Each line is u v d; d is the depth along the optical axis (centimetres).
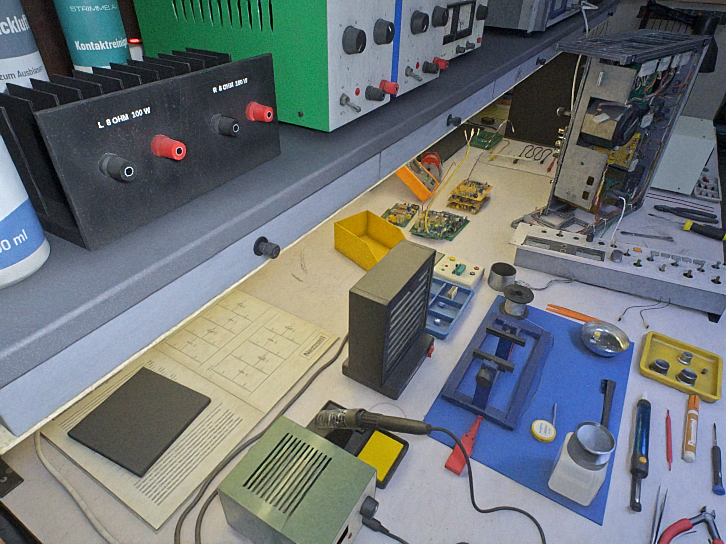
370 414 59.8
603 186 114.1
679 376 79.9
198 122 34.1
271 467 55.7
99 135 27.8
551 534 59.1
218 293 35.5
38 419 25.8
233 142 37.9
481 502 62.3
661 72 101.7
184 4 47.3
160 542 57.3
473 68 76.2
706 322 93.3
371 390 77.4
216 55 41.3
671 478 65.7
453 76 71.3
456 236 118.6
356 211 128.4
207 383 77.2
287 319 90.5
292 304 95.1
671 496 63.5
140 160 30.8
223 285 35.7
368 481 54.5
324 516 51.1
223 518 59.8
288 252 110.9
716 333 90.7
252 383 77.3
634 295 100.1
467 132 181.1
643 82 98.4
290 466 55.8
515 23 103.3
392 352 74.2
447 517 60.5
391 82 51.4
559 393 77.4
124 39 42.1
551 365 82.5
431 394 77.0
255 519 51.8
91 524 58.9
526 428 71.6
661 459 68.1
